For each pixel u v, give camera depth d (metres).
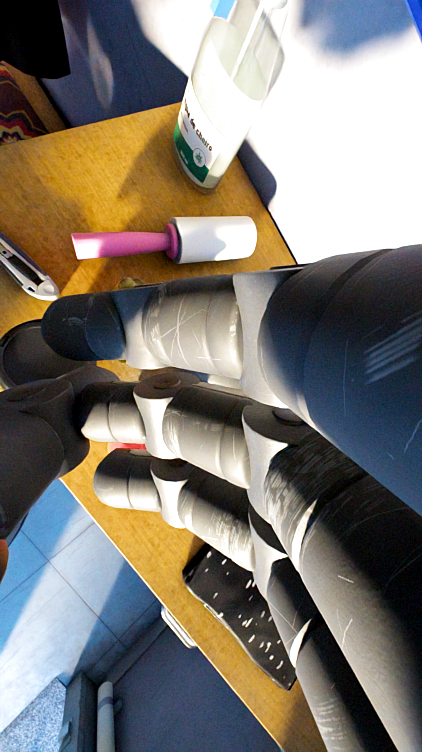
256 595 0.325
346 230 0.332
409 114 0.235
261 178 0.382
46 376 0.181
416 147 0.244
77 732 0.810
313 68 0.268
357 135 0.271
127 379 0.302
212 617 0.320
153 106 0.463
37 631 0.945
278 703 0.345
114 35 0.441
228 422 0.060
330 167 0.307
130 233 0.281
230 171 0.378
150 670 0.940
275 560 0.060
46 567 0.969
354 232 0.327
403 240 0.292
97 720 0.895
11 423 0.066
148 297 0.062
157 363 0.069
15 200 0.273
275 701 0.344
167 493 0.086
